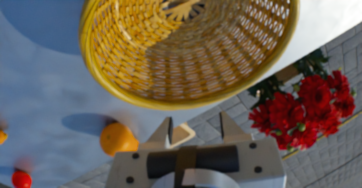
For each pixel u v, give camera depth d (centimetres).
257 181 19.8
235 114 164.5
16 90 45.6
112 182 21.6
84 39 30.8
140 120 59.9
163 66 45.5
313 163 275.5
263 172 20.2
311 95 65.5
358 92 185.8
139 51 43.3
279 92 76.9
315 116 69.0
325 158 276.7
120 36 40.2
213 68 46.1
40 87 46.6
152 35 42.4
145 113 58.5
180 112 60.8
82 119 55.5
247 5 41.5
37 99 48.5
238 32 44.2
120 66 40.6
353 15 49.8
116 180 21.8
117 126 55.7
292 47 53.3
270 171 20.1
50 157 63.3
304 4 45.5
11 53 39.7
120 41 40.4
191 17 43.4
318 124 69.9
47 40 40.0
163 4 38.7
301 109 66.6
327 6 46.8
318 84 65.3
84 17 28.8
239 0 40.7
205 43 45.8
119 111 56.2
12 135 54.3
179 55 46.3
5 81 43.4
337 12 48.4
